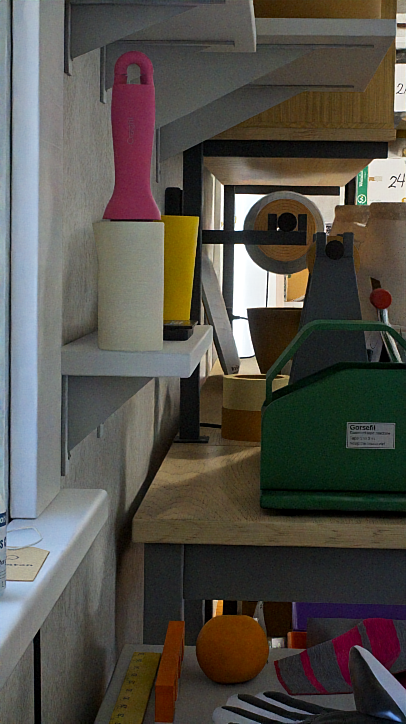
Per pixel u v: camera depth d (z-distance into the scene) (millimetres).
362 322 1762
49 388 1053
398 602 1706
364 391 1718
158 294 1190
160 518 1681
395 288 3045
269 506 1700
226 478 1974
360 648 1321
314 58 1839
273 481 1731
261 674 1500
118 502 1727
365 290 3088
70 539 948
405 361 2014
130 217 1176
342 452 1725
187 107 1729
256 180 3741
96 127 1452
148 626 1709
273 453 1728
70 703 1340
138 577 2005
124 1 1220
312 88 2153
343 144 2287
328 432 1724
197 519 1679
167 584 1704
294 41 1688
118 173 1189
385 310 1852
